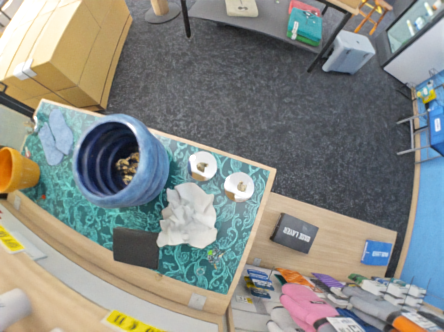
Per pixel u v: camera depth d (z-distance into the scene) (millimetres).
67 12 757
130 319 127
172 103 1414
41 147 477
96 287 342
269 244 981
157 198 460
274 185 1329
